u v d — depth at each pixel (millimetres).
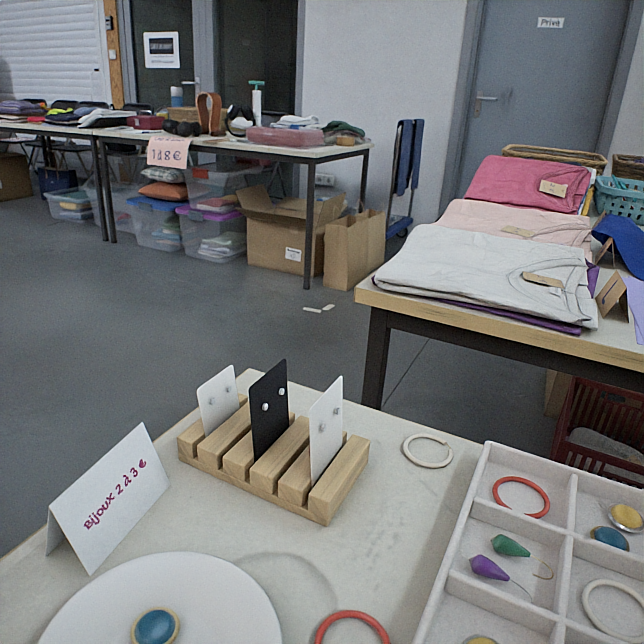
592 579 293
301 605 275
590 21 2929
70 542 274
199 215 2884
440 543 320
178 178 3077
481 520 333
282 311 2418
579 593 284
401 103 3505
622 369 624
